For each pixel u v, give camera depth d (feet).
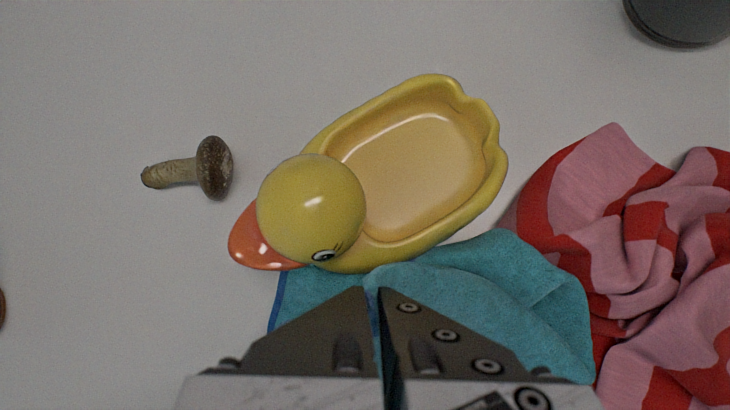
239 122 0.985
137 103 1.008
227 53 1.010
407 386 0.334
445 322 0.458
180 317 0.933
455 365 0.374
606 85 0.940
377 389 0.330
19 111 1.025
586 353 0.807
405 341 0.411
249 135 0.979
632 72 0.941
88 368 0.931
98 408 0.918
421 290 0.600
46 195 0.991
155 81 1.012
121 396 0.918
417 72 0.973
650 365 0.844
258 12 1.019
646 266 0.763
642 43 0.948
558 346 0.746
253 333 0.918
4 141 1.017
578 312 0.778
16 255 0.976
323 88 0.983
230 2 1.027
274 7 1.018
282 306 0.903
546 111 0.941
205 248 0.950
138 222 0.968
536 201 0.835
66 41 1.042
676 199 0.778
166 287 0.944
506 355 0.396
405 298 0.518
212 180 0.878
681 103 0.924
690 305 0.739
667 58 0.940
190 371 0.916
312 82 0.986
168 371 0.919
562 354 0.750
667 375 0.840
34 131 1.015
